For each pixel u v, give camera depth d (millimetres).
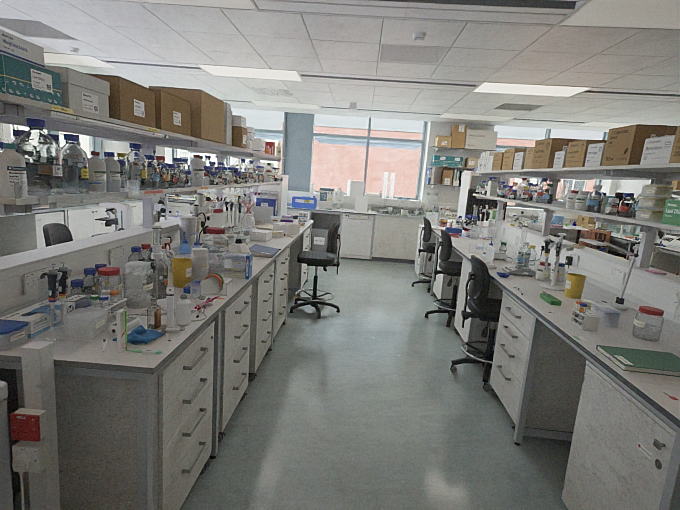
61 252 2048
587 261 3390
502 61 4000
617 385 1774
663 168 2273
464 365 3821
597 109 6037
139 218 7781
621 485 1712
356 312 5065
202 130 2790
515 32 3233
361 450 2539
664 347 2024
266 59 4533
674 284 2469
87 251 2258
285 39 3796
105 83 1830
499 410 3108
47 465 1433
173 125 2458
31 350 1363
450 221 6764
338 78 5198
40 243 5427
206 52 4443
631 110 5973
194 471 2053
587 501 1931
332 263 4763
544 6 2777
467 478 2373
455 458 2534
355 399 3105
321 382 3318
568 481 2097
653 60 3719
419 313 5203
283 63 4647
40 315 1678
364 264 7838
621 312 2560
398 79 4998
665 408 1445
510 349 2956
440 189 8592
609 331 2193
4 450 1408
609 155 2693
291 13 3164
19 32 4323
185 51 4474
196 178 2932
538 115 6839
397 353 3970
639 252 2818
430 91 5547
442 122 8348
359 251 8196
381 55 4074
